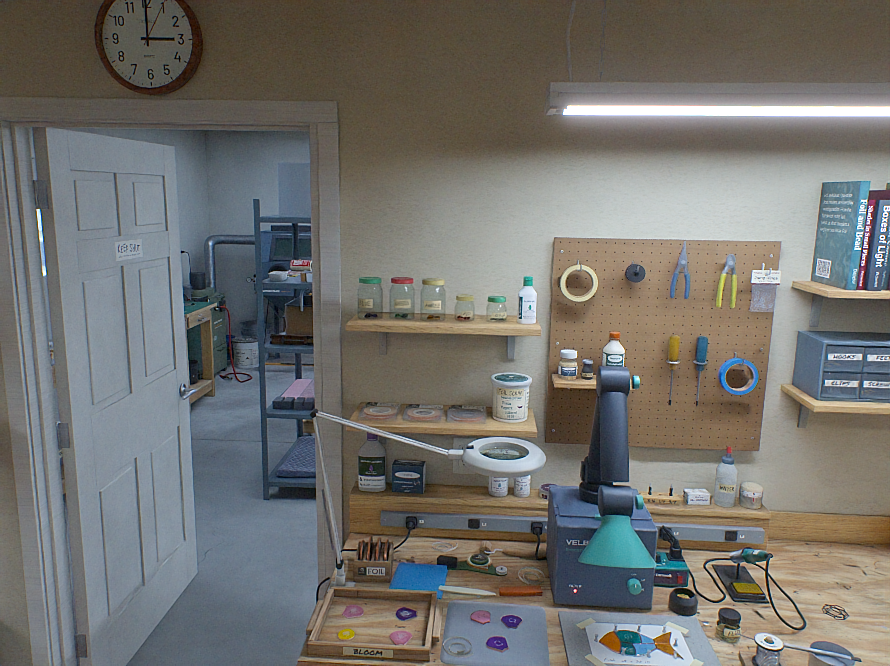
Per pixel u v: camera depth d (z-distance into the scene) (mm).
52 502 2298
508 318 1979
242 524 3924
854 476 2063
